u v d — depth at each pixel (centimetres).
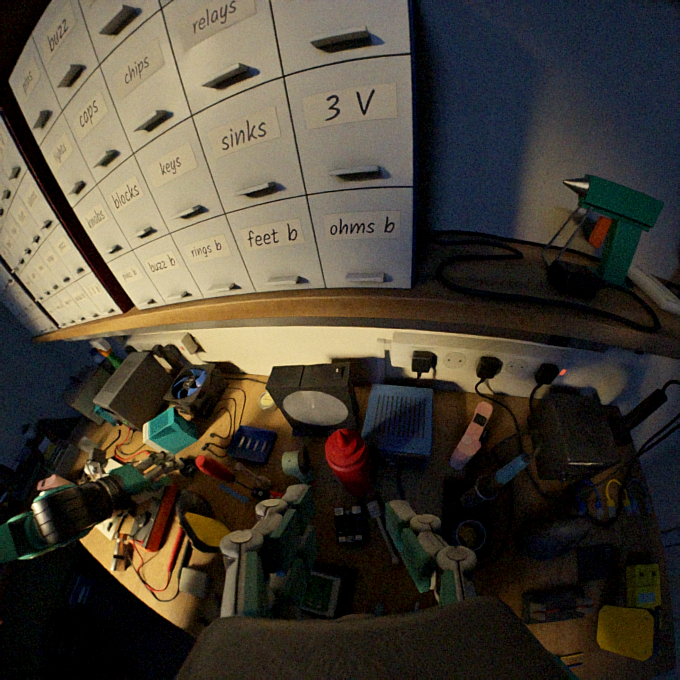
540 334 16.6
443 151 18.7
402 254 14.2
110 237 13.9
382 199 11.5
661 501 54.9
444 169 20.3
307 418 44.5
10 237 11.4
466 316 16.0
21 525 15.9
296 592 7.6
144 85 5.1
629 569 22.2
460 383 49.7
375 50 5.1
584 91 8.9
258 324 21.6
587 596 22.6
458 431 45.5
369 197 11.5
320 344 47.8
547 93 10.6
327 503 39.1
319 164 10.2
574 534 24.5
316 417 44.0
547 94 10.7
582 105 10.0
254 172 10.7
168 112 6.9
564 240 22.5
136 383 47.5
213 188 11.4
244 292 18.6
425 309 16.3
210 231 14.0
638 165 11.7
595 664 15.3
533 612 21.7
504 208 22.1
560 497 32.7
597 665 15.0
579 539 24.6
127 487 24.1
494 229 24.5
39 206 9.6
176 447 46.0
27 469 51.6
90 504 18.4
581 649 17.6
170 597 27.6
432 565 7.4
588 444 29.6
